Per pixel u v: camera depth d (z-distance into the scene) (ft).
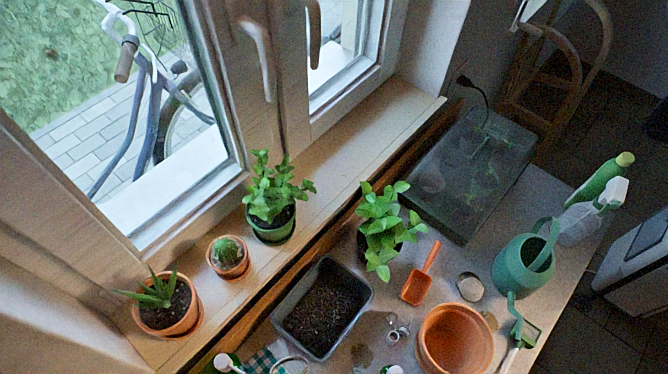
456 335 3.052
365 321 3.162
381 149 3.378
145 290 2.191
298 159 3.299
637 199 7.152
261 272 2.775
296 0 1.978
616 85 8.566
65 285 2.114
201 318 2.536
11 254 1.748
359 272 3.376
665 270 4.972
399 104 3.660
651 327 5.952
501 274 3.205
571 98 4.971
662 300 5.304
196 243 2.878
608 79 8.597
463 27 3.092
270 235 2.712
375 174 3.610
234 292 2.696
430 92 3.720
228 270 2.517
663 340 5.856
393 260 3.442
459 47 3.323
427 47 3.415
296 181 3.183
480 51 3.933
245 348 3.032
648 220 5.685
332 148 3.369
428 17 3.216
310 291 3.251
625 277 5.208
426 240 3.551
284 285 3.008
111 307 2.544
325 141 3.407
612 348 5.777
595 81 8.759
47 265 1.940
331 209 3.056
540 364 5.638
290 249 2.872
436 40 3.306
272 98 2.108
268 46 1.824
